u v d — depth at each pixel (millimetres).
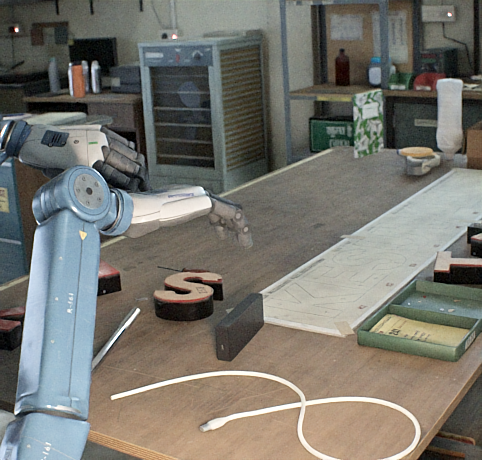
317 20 4850
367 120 2753
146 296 1604
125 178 1312
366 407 1133
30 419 905
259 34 4975
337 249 1802
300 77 4926
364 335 1321
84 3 5796
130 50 5680
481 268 1548
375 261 1711
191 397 1192
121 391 1221
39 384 933
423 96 3939
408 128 4078
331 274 1650
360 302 1497
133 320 1460
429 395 1153
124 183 1309
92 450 2572
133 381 1252
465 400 2314
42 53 6125
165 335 1416
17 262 3319
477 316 1402
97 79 5375
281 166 5168
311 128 4617
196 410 1154
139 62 5370
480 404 2285
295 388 1189
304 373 1247
